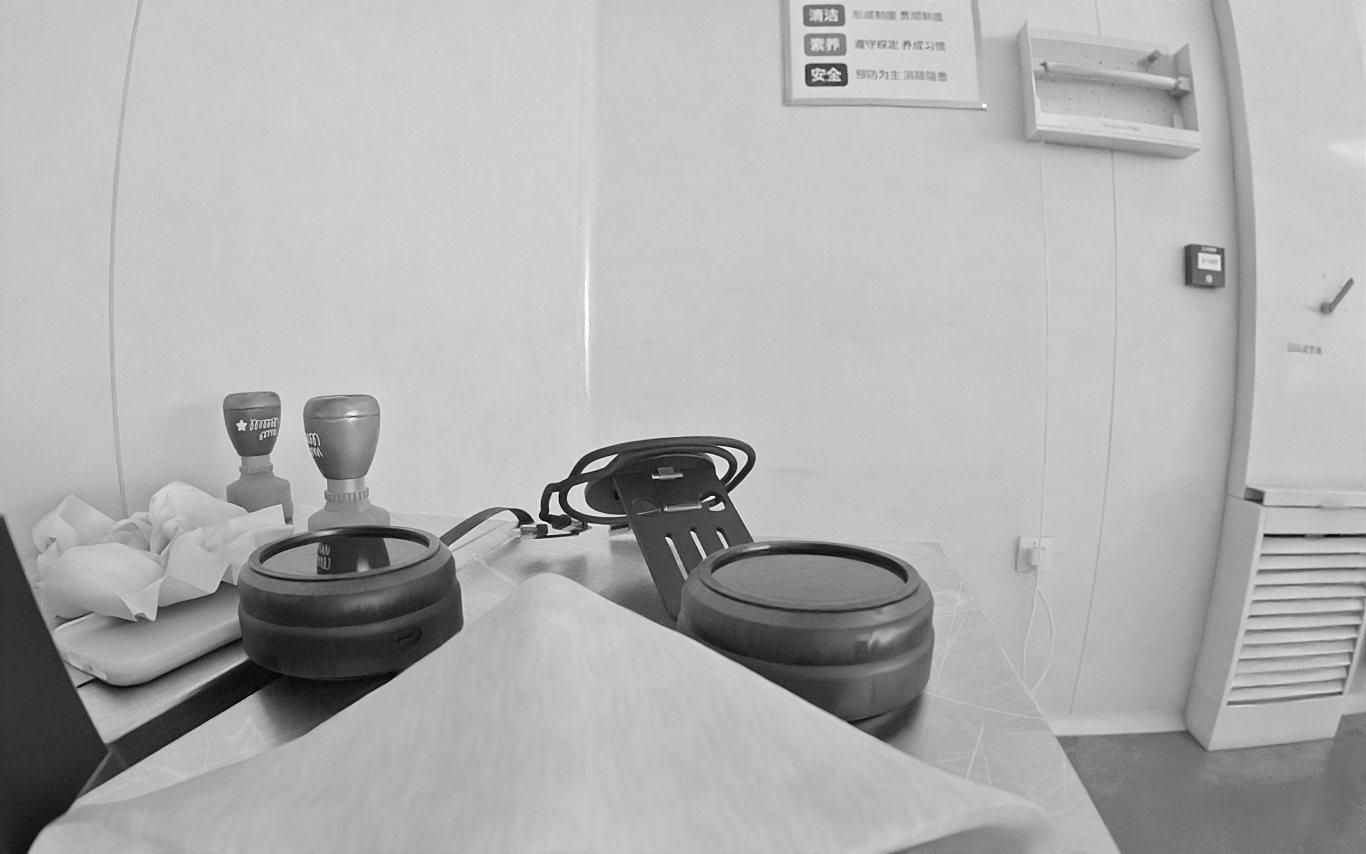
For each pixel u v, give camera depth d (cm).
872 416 143.0
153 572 26.2
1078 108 122.3
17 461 34.0
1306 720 115.7
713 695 16.5
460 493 101.0
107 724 16.6
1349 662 112.0
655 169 144.4
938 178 132.8
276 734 18.0
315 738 14.2
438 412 93.9
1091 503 135.6
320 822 10.6
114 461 42.8
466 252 98.8
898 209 135.5
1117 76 114.7
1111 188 124.9
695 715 15.6
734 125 139.6
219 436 54.3
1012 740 18.5
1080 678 141.0
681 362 149.6
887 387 141.5
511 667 16.4
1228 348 123.8
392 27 72.7
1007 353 135.2
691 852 10.7
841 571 23.9
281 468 62.9
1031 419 136.1
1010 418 137.0
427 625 23.3
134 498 44.8
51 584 22.0
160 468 47.5
